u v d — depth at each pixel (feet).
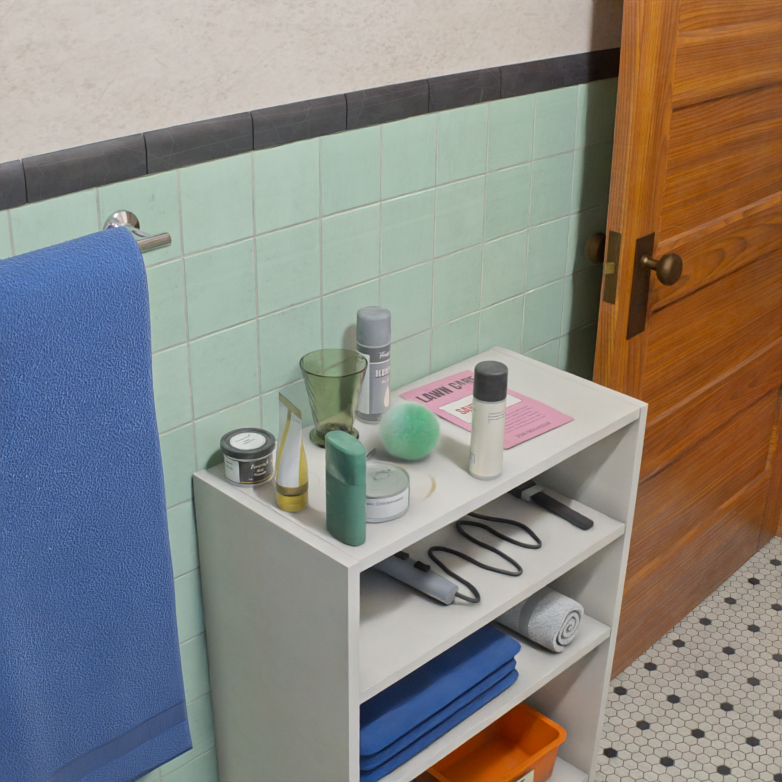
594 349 6.902
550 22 5.642
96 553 4.264
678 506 7.599
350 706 4.614
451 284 5.744
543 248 6.194
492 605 5.185
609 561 5.959
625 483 5.722
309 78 4.682
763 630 8.152
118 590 4.395
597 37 5.953
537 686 5.718
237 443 4.807
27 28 3.732
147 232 4.359
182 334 4.646
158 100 4.206
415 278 5.539
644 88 5.590
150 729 4.778
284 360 5.102
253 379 5.007
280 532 4.560
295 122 4.680
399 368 5.674
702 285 6.762
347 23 4.723
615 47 6.094
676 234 6.385
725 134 6.469
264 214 4.742
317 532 4.514
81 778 4.585
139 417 4.191
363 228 5.177
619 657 7.589
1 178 3.837
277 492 4.645
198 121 4.364
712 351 7.229
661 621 7.938
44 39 3.792
